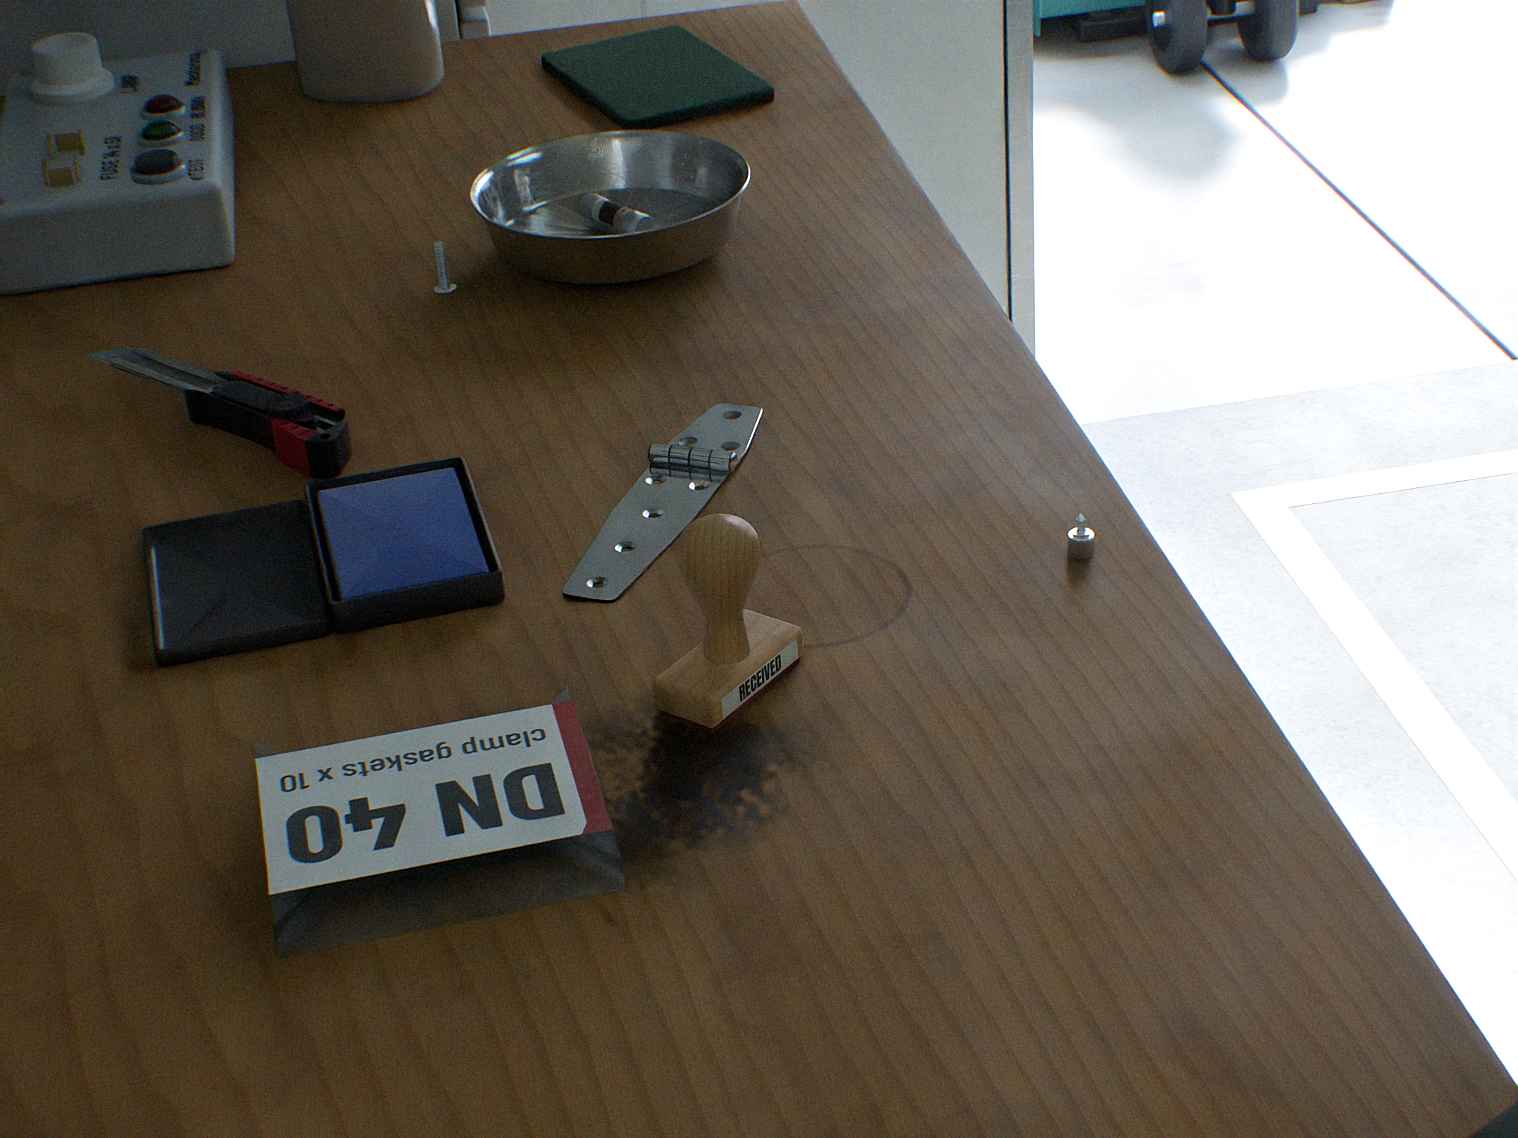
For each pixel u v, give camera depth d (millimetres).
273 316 1300
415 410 1194
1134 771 902
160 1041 808
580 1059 788
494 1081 782
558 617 1021
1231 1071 764
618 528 1077
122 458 1170
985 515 1071
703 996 810
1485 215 3529
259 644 1011
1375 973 799
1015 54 2747
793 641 965
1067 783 898
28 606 1056
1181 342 3241
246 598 1044
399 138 1517
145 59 1522
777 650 958
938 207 2826
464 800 885
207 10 1675
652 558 1053
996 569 1031
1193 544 2795
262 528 1096
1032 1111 755
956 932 830
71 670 1010
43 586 1070
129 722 973
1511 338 3189
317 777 903
